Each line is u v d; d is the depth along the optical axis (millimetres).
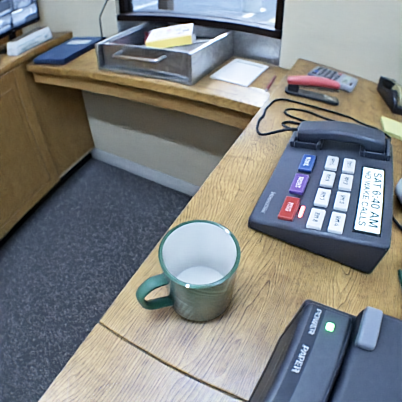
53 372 1020
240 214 457
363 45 792
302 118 651
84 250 1488
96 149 1935
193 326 336
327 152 497
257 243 420
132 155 1791
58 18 1328
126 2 1144
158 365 301
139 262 1446
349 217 377
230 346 317
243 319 341
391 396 150
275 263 396
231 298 348
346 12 748
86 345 313
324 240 372
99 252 1482
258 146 575
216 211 462
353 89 786
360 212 376
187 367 299
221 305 319
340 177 441
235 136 1330
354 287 361
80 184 1834
